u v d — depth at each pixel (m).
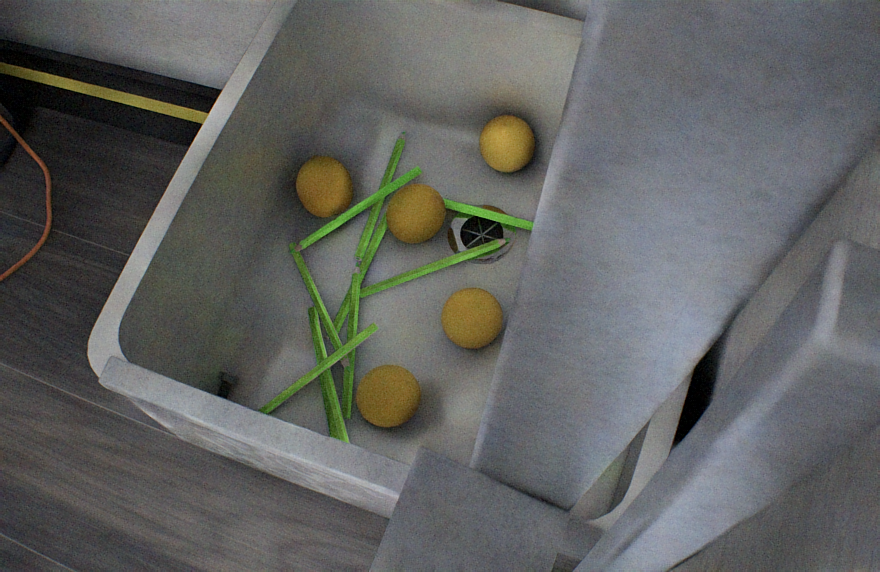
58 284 1.231
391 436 0.987
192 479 1.106
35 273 1.240
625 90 0.139
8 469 1.123
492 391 0.285
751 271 0.171
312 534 1.070
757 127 0.135
